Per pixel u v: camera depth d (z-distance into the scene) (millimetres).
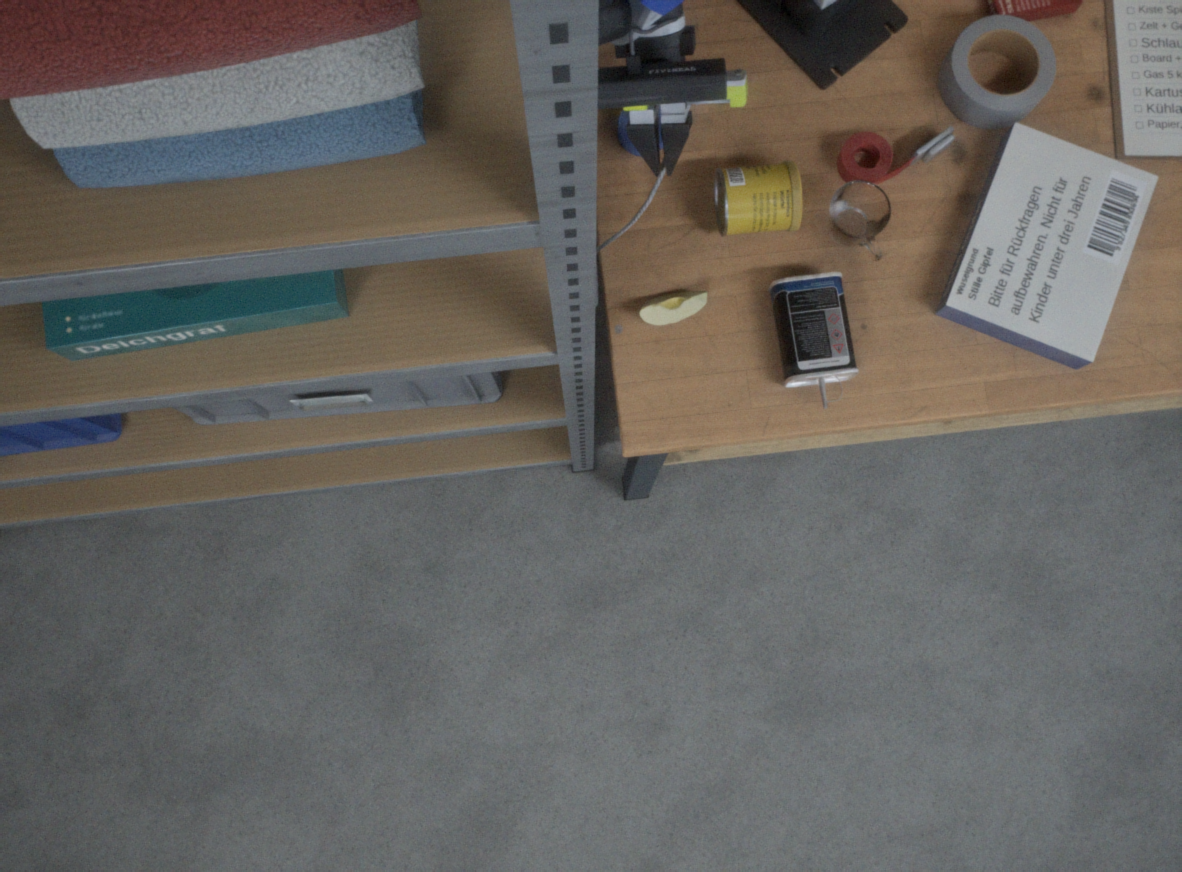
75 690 1985
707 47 1275
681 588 2016
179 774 1962
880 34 1268
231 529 2032
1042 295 1186
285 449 1491
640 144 1102
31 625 2003
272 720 1977
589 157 633
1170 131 1255
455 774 1962
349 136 707
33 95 596
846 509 2040
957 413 1206
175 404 1140
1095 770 1966
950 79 1231
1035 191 1205
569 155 627
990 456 2056
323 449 1510
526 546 2028
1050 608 2011
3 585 2015
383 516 2036
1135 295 1228
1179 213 1244
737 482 2047
